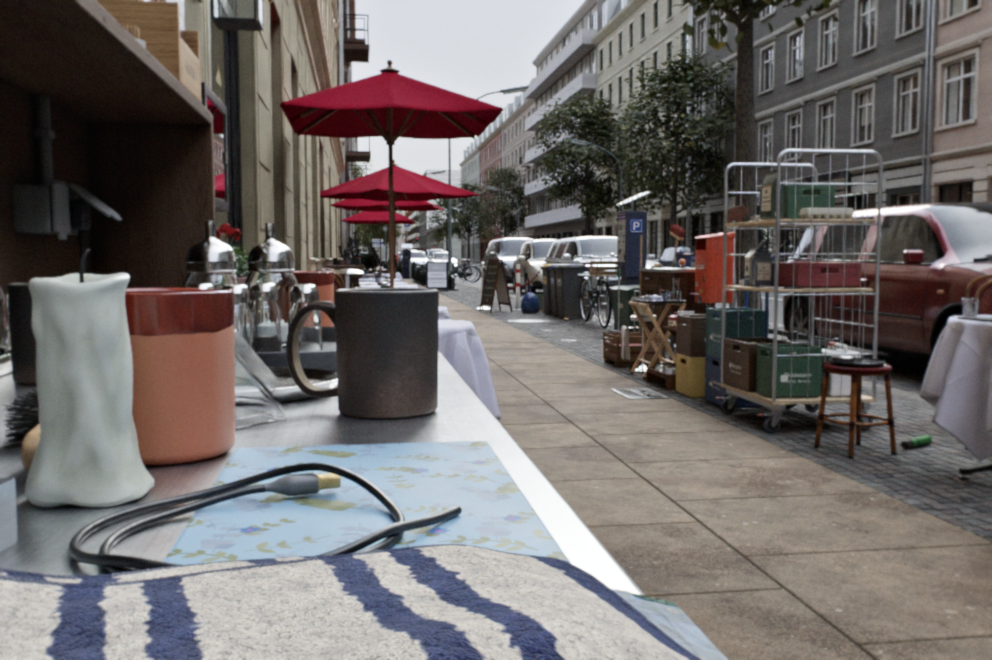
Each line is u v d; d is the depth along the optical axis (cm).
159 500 44.9
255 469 52.8
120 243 162.3
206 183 163.6
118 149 161.1
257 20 315.8
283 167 697.0
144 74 118.6
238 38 506.5
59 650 22.3
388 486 48.8
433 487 48.6
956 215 764.0
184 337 53.7
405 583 27.0
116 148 161.0
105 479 45.3
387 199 1540.7
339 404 71.7
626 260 1241.1
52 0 84.6
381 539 38.0
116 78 121.2
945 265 717.7
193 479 51.0
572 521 42.8
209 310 54.7
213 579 27.7
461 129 768.2
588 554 38.0
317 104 620.5
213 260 111.0
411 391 70.0
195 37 157.3
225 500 44.8
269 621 24.0
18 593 25.6
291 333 73.5
